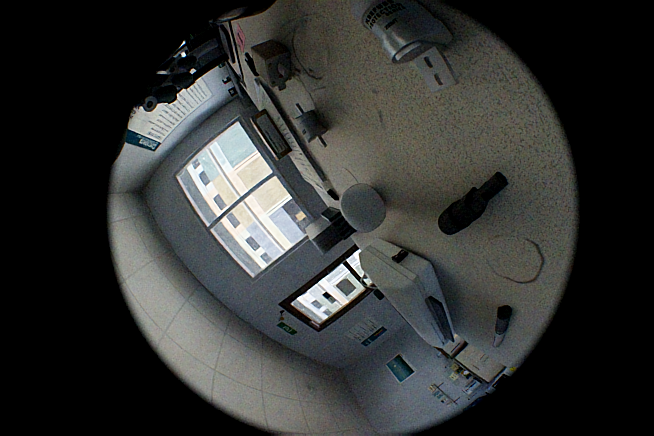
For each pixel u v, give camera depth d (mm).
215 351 830
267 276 1694
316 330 2007
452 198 94
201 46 121
